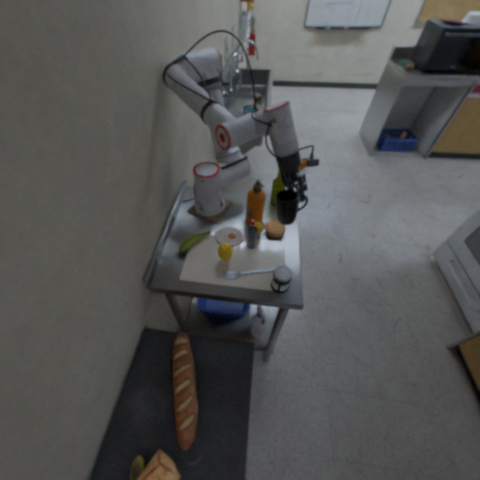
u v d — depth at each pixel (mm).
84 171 574
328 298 1882
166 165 1075
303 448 1316
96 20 569
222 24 1968
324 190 2728
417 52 2619
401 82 2557
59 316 539
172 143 1121
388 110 2767
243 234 1116
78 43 522
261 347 1421
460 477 1234
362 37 4156
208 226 1152
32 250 458
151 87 866
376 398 1457
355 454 1298
